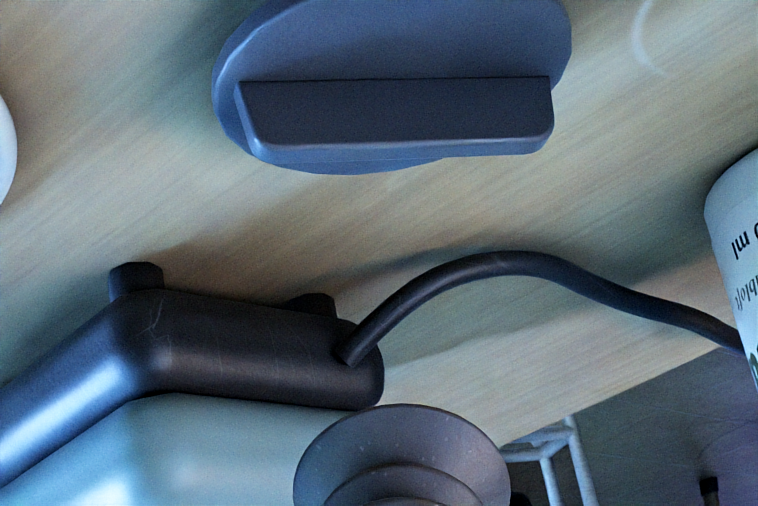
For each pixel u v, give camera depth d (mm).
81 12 241
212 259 339
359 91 251
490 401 483
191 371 317
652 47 288
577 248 376
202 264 341
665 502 4384
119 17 244
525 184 335
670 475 4066
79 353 324
